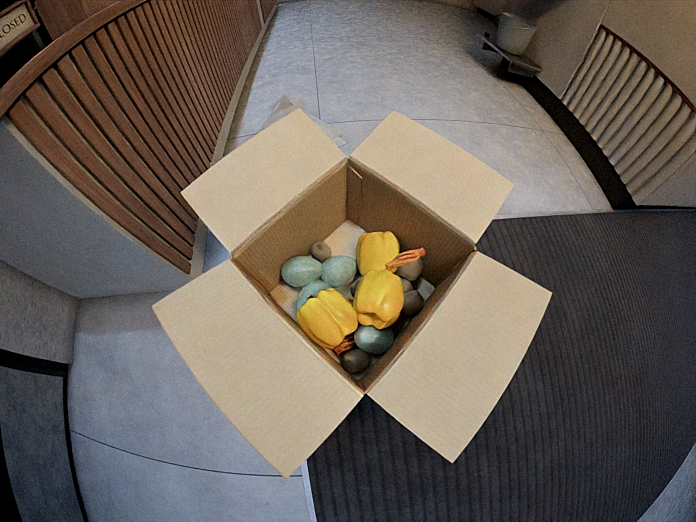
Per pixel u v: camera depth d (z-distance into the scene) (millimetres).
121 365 427
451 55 1015
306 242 487
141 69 269
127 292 487
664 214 627
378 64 918
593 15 353
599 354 421
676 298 453
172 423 386
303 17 1333
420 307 422
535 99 876
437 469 359
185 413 398
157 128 347
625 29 265
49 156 137
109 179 243
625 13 223
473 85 872
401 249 497
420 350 273
